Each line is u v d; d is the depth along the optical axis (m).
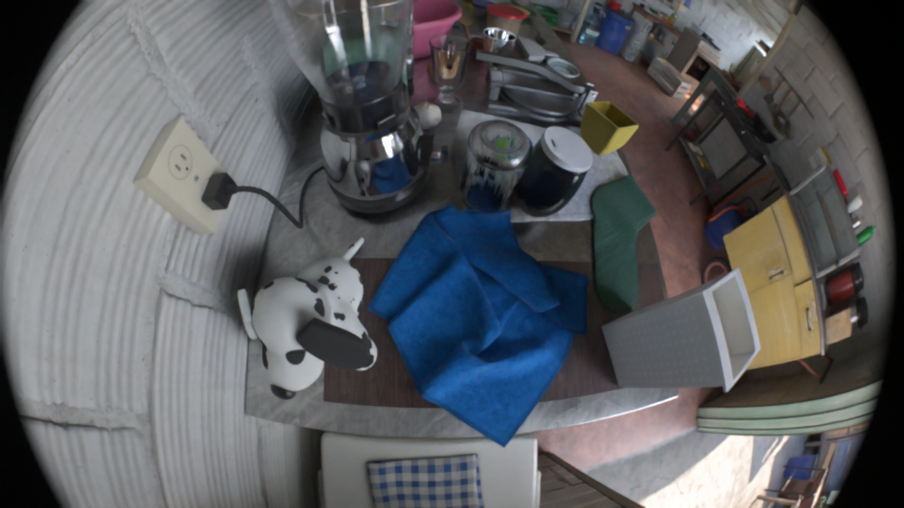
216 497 0.181
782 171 0.798
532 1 2.187
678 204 1.552
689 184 1.650
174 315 0.193
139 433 0.110
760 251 0.827
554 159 0.289
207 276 0.251
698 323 0.191
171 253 0.192
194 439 0.183
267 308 0.208
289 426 0.417
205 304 0.251
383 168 0.325
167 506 0.099
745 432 0.644
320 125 0.475
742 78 1.134
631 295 0.378
